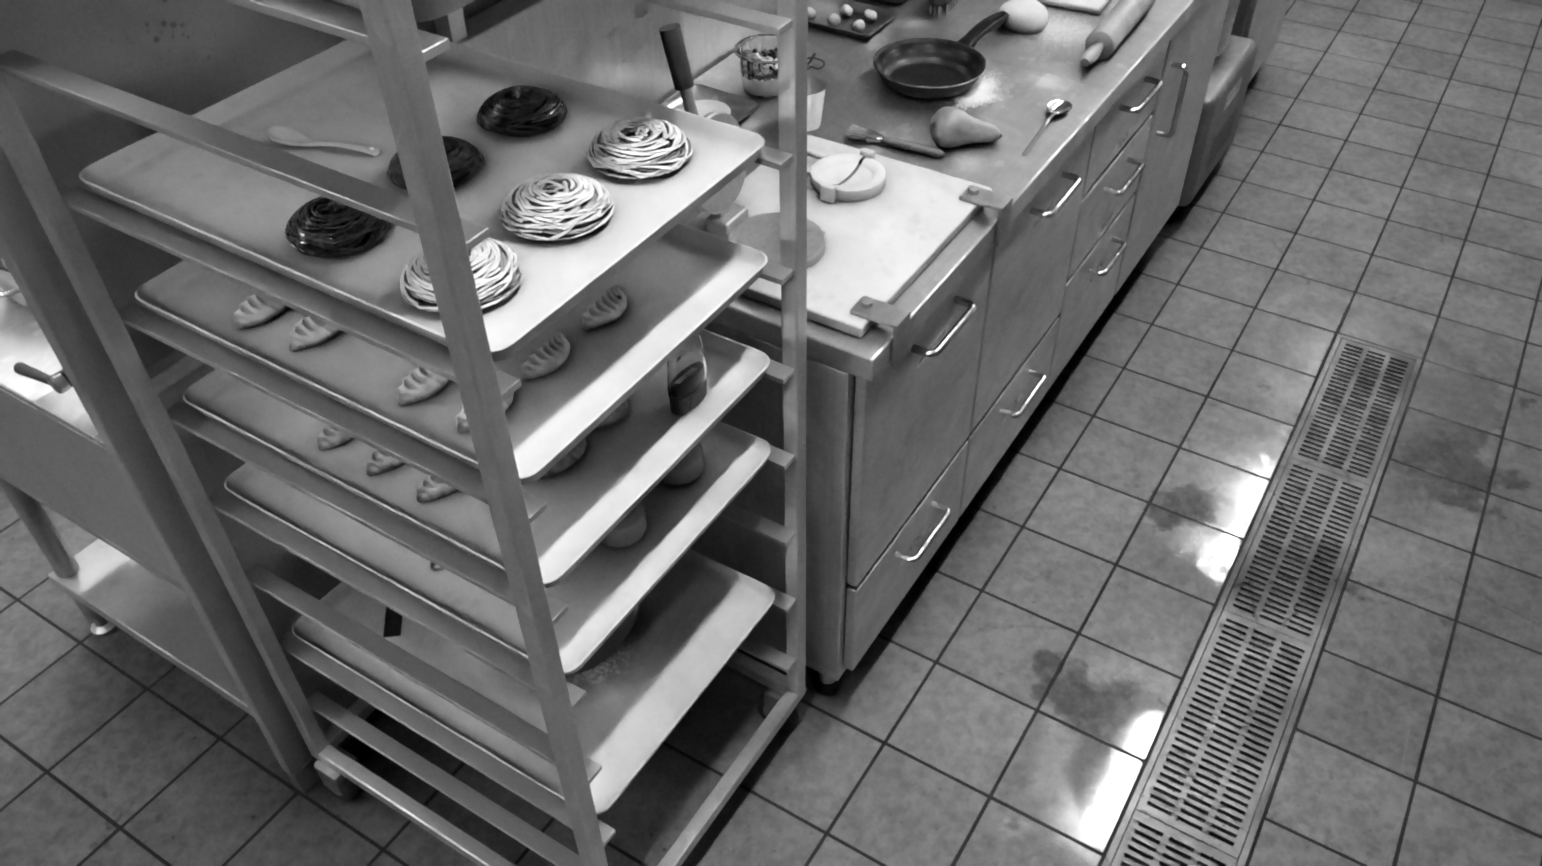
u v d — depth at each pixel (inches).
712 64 86.95
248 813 79.14
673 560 57.42
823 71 85.78
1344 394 113.83
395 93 31.71
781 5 47.65
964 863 76.12
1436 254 126.74
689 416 57.21
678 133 50.79
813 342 62.72
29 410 63.23
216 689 79.08
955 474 85.43
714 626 70.73
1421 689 85.73
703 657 69.05
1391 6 174.56
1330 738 82.71
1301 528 100.95
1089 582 93.37
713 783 80.51
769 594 71.94
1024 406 90.21
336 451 55.58
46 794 80.28
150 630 82.16
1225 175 139.21
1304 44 165.24
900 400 68.97
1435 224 131.07
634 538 58.75
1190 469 102.74
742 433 64.29
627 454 55.27
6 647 89.53
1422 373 112.04
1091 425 107.02
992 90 83.31
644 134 50.16
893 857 76.43
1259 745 85.30
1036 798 79.47
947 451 81.46
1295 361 113.54
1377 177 138.58
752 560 78.15
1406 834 77.32
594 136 52.85
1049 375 100.70
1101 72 85.29
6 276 66.98
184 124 41.57
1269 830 77.62
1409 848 76.60
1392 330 117.02
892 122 80.01
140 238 47.62
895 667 87.47
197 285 55.12
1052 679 86.65
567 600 56.64
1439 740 82.52
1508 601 91.63
